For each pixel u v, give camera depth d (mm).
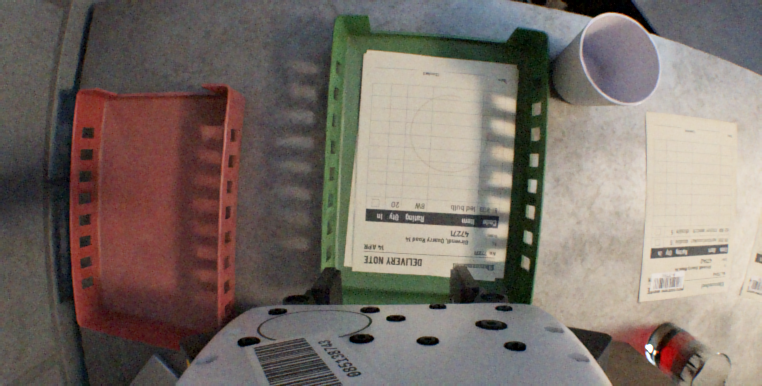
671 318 453
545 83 371
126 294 449
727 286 447
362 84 417
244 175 435
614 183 434
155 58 419
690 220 437
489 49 414
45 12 348
